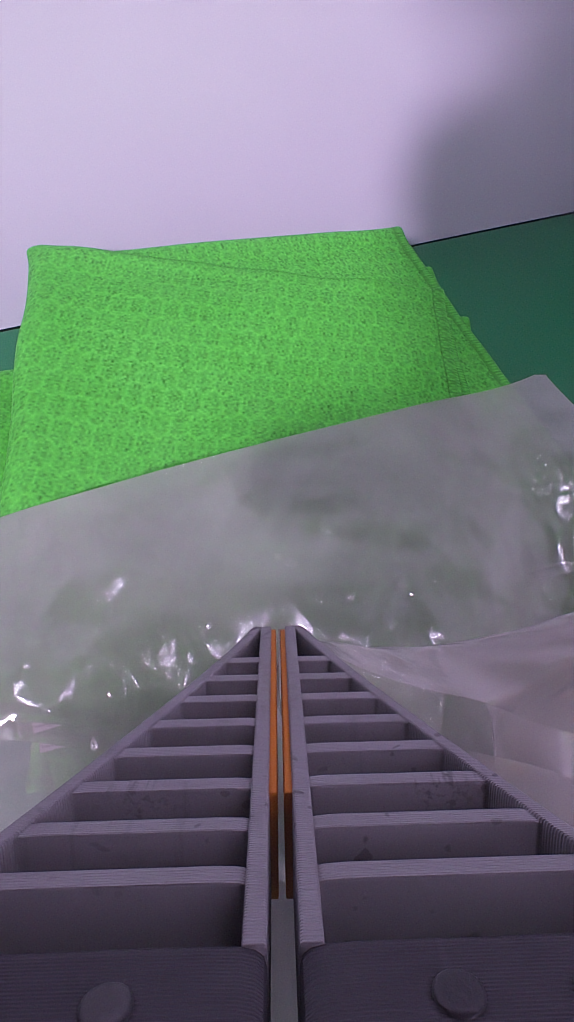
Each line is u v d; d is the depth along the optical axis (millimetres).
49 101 368
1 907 70
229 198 458
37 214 409
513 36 466
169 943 71
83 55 360
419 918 72
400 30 427
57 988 57
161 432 301
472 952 61
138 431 299
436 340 358
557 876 72
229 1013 55
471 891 71
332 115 448
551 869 72
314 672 132
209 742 105
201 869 72
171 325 338
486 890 71
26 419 288
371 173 495
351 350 345
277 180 465
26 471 272
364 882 71
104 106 382
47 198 404
